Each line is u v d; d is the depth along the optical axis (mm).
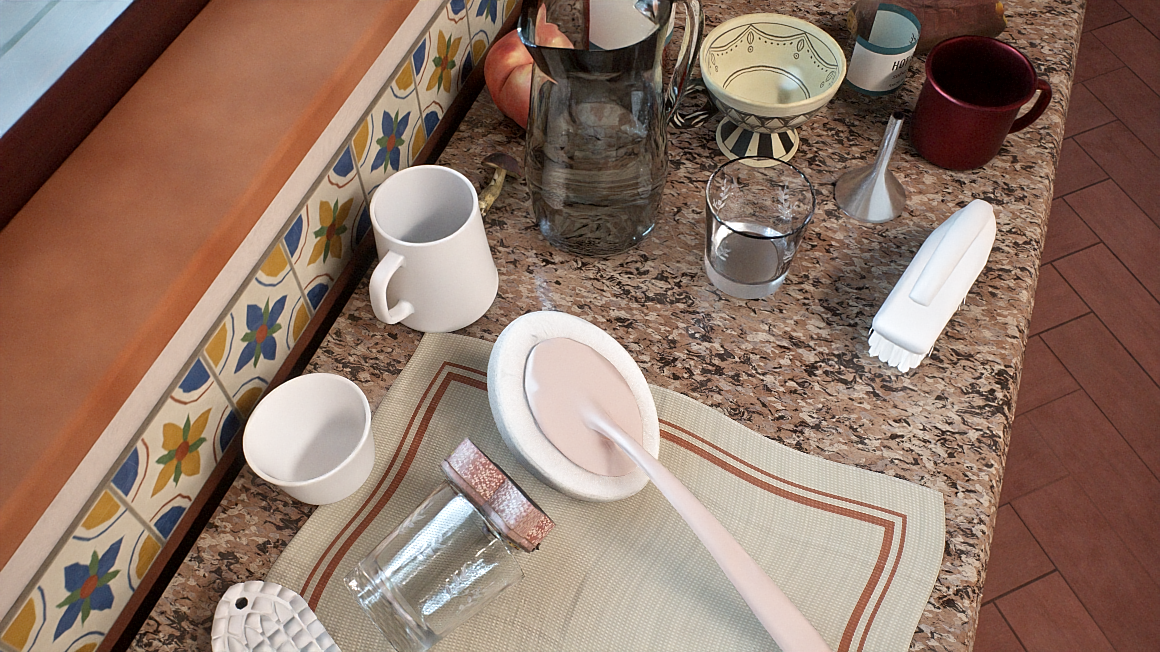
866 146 883
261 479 711
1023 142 884
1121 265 1926
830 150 881
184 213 616
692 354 766
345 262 811
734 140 871
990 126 818
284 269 723
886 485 703
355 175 781
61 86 624
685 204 848
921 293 705
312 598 662
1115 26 2303
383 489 705
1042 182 859
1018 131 892
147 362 579
